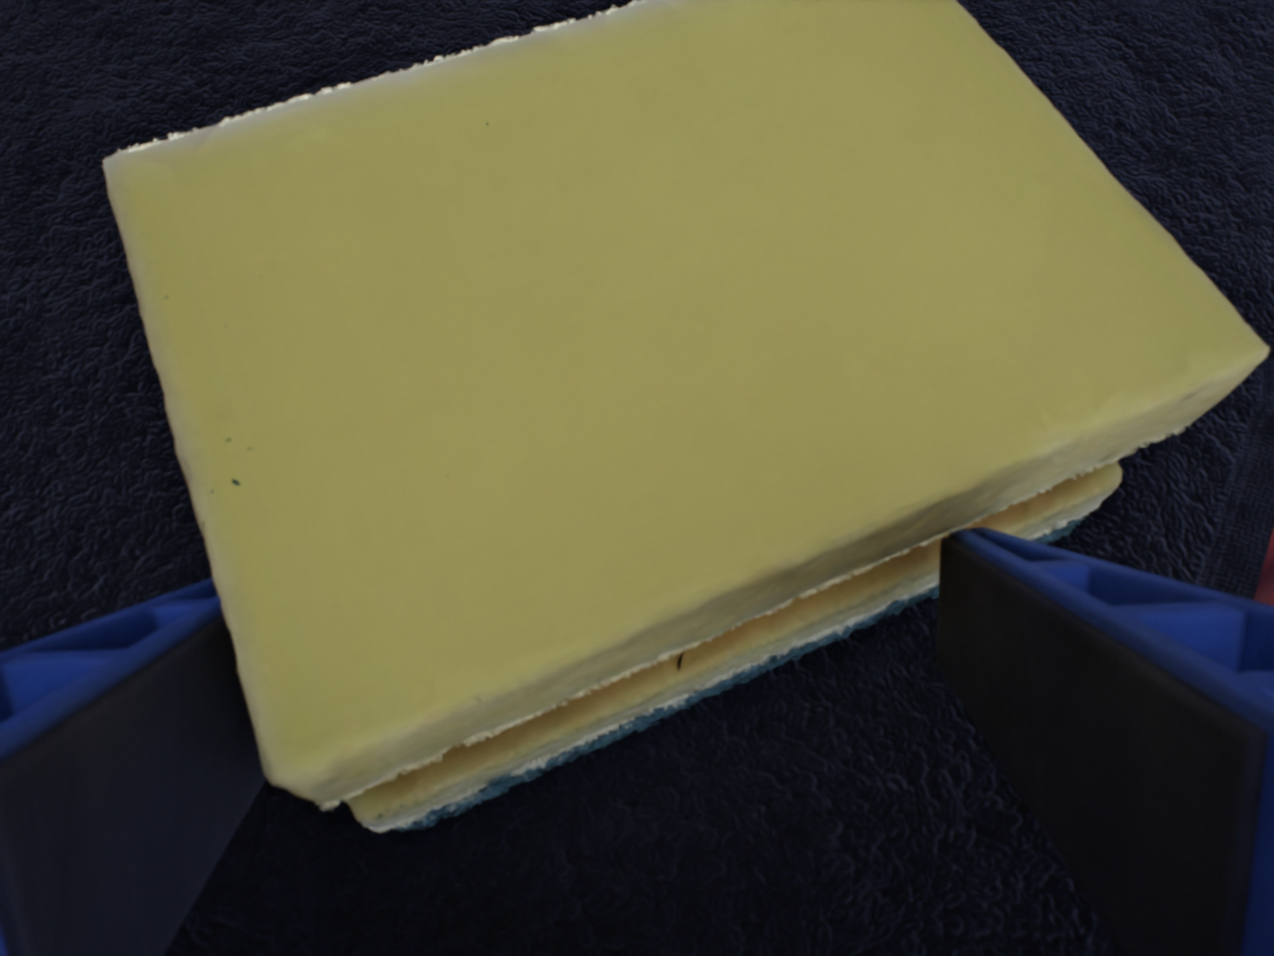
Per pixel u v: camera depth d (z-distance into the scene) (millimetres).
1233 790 52
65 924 59
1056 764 75
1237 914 53
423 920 105
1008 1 176
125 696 67
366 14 172
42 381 136
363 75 165
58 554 124
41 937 57
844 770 113
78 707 63
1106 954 105
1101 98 165
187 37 168
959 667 97
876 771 113
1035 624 78
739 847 109
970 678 94
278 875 107
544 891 107
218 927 104
